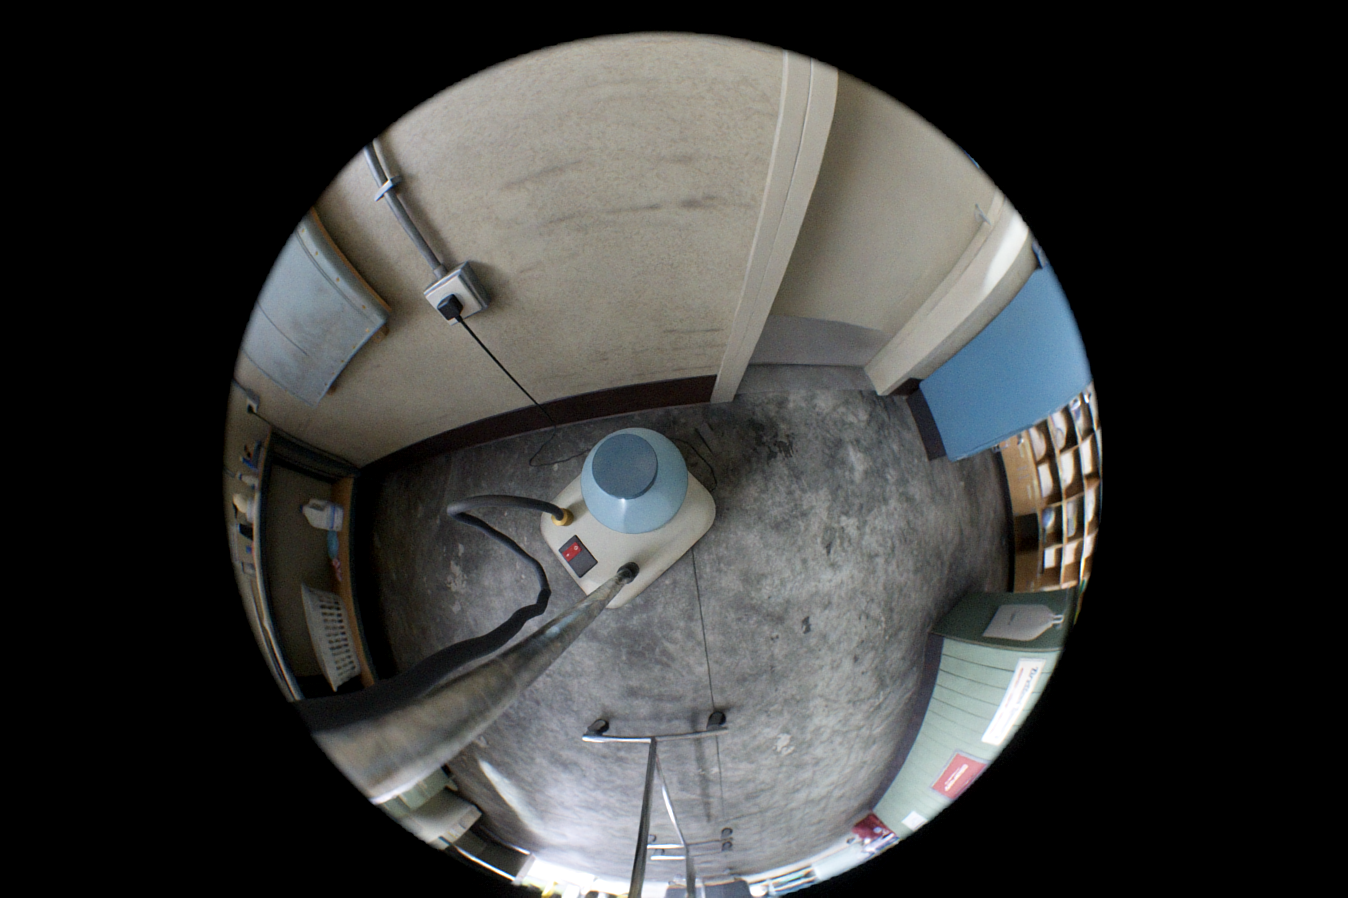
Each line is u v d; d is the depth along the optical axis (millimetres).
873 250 308
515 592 677
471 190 104
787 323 645
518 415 712
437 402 523
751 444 792
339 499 536
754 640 616
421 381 420
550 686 579
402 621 608
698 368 648
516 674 75
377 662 487
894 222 193
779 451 782
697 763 464
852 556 667
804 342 735
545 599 363
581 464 793
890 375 731
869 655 544
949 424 578
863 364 849
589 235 251
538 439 827
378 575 668
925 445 753
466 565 702
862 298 489
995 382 273
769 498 739
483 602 664
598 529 503
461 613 647
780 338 719
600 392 688
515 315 365
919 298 398
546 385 609
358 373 266
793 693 541
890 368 719
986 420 363
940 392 594
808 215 277
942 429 625
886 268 347
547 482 780
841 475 749
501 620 647
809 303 553
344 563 441
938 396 612
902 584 610
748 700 550
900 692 441
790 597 648
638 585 475
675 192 196
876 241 277
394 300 192
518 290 313
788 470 762
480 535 734
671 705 560
